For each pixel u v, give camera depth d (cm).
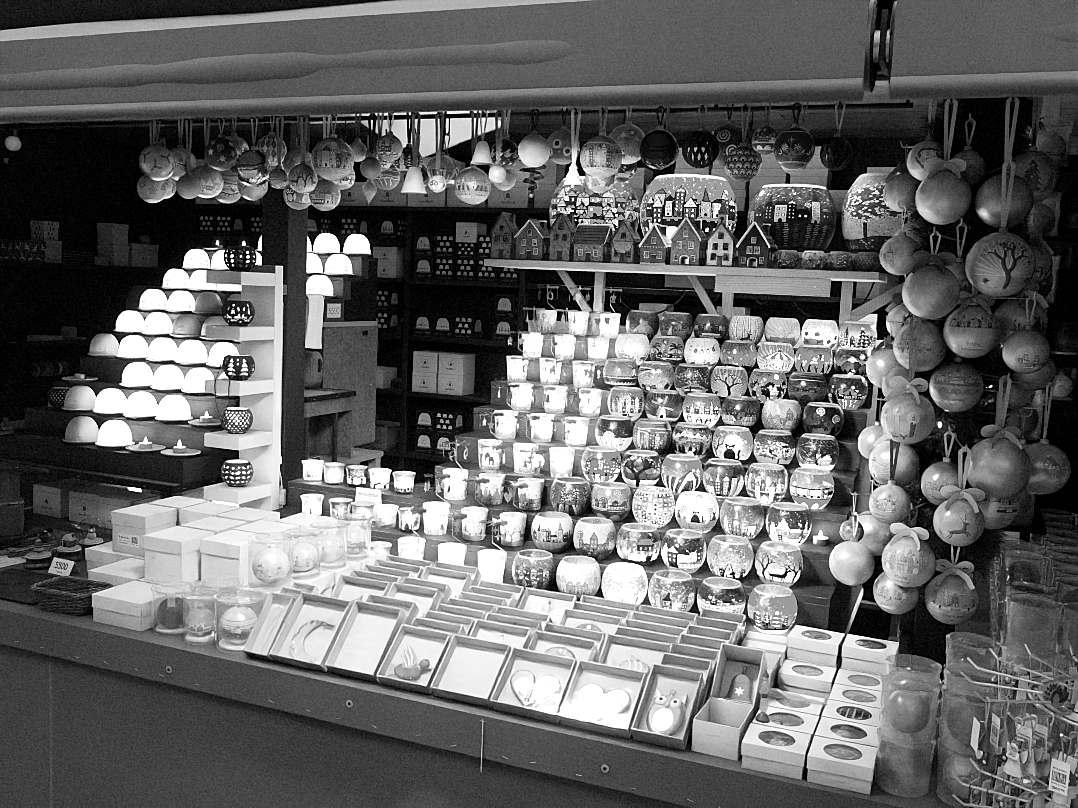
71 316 539.7
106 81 171.0
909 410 191.8
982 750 123.3
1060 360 314.3
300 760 206.3
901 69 124.0
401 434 504.9
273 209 314.4
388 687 198.9
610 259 327.1
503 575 266.6
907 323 219.7
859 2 125.2
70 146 530.1
